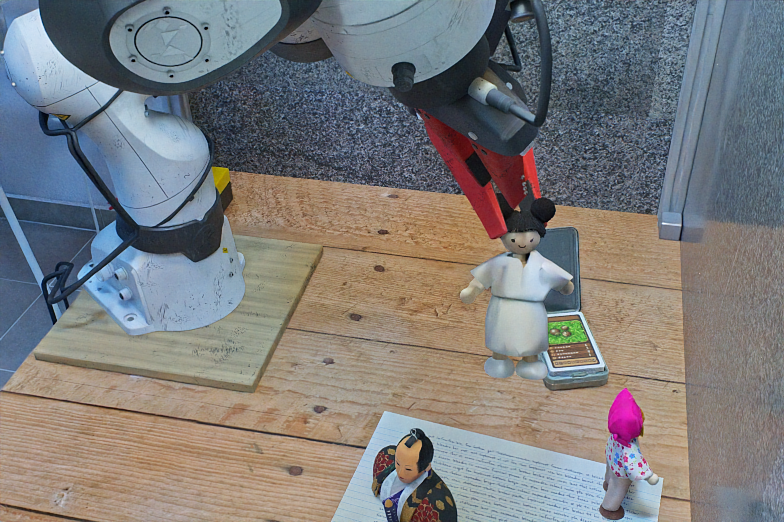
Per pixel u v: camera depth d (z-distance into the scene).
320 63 1.251
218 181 1.271
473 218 1.277
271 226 1.272
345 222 1.276
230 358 1.031
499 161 0.508
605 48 1.145
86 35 0.350
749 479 0.632
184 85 0.377
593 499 0.879
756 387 0.644
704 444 0.832
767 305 0.641
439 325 1.092
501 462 0.918
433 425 0.961
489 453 0.928
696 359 0.943
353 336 1.080
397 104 1.261
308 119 1.309
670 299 1.122
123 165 0.954
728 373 0.757
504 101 0.452
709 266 0.931
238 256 1.174
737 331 0.740
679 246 1.212
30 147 2.556
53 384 1.025
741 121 0.844
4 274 2.510
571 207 1.294
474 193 0.611
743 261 0.750
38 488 0.906
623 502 0.875
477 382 1.012
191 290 1.054
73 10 0.344
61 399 1.006
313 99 1.287
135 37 0.352
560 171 1.266
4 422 0.979
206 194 1.015
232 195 1.326
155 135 0.942
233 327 1.075
